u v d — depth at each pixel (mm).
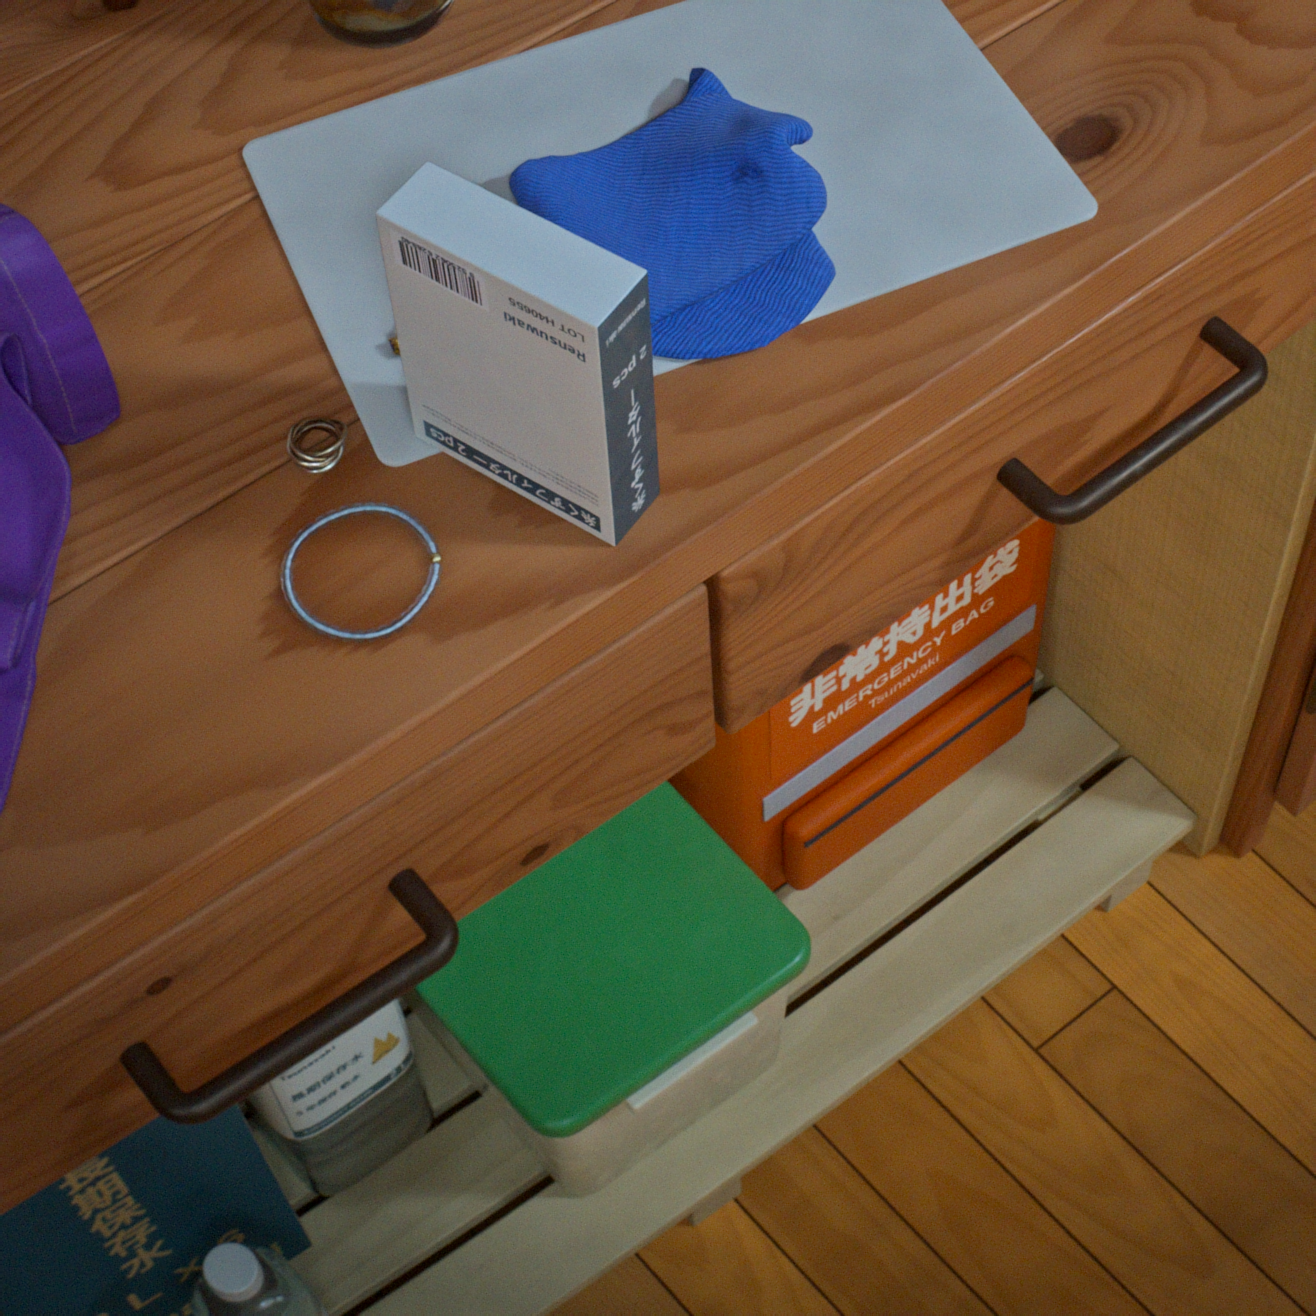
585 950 1433
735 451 948
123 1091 887
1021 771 1713
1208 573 1516
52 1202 1222
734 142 1015
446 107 1076
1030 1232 1526
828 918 1637
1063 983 1653
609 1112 1404
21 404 914
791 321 985
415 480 940
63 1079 854
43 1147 873
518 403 885
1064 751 1723
